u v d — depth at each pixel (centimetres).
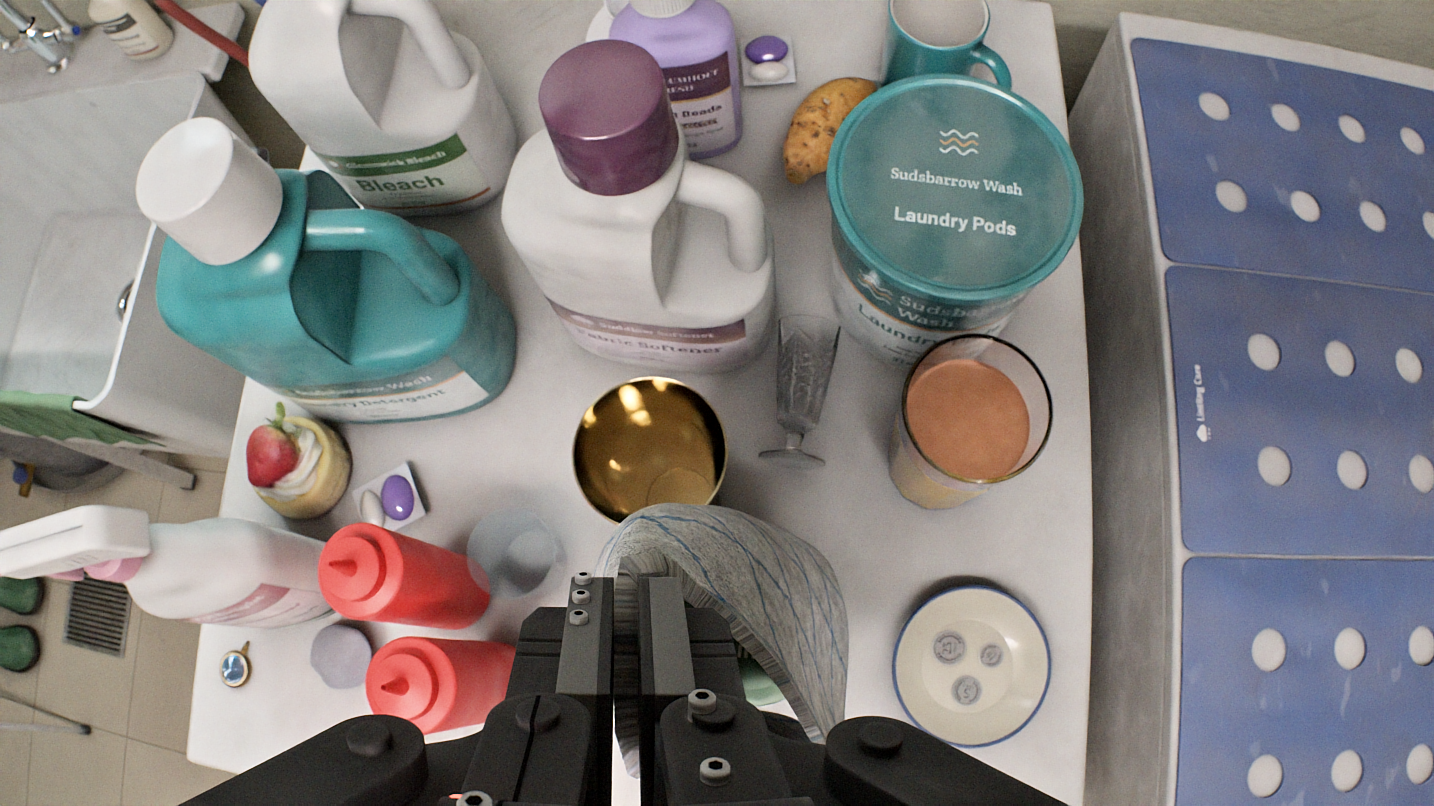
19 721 162.3
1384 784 50.5
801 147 64.9
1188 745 53.5
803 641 29.4
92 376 118.8
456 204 68.9
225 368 105.4
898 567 59.6
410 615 50.0
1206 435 59.4
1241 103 66.7
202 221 39.0
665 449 58.5
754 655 19.6
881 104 51.8
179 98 98.2
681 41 56.1
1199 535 57.5
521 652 11.8
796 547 39.4
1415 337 59.5
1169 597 57.9
